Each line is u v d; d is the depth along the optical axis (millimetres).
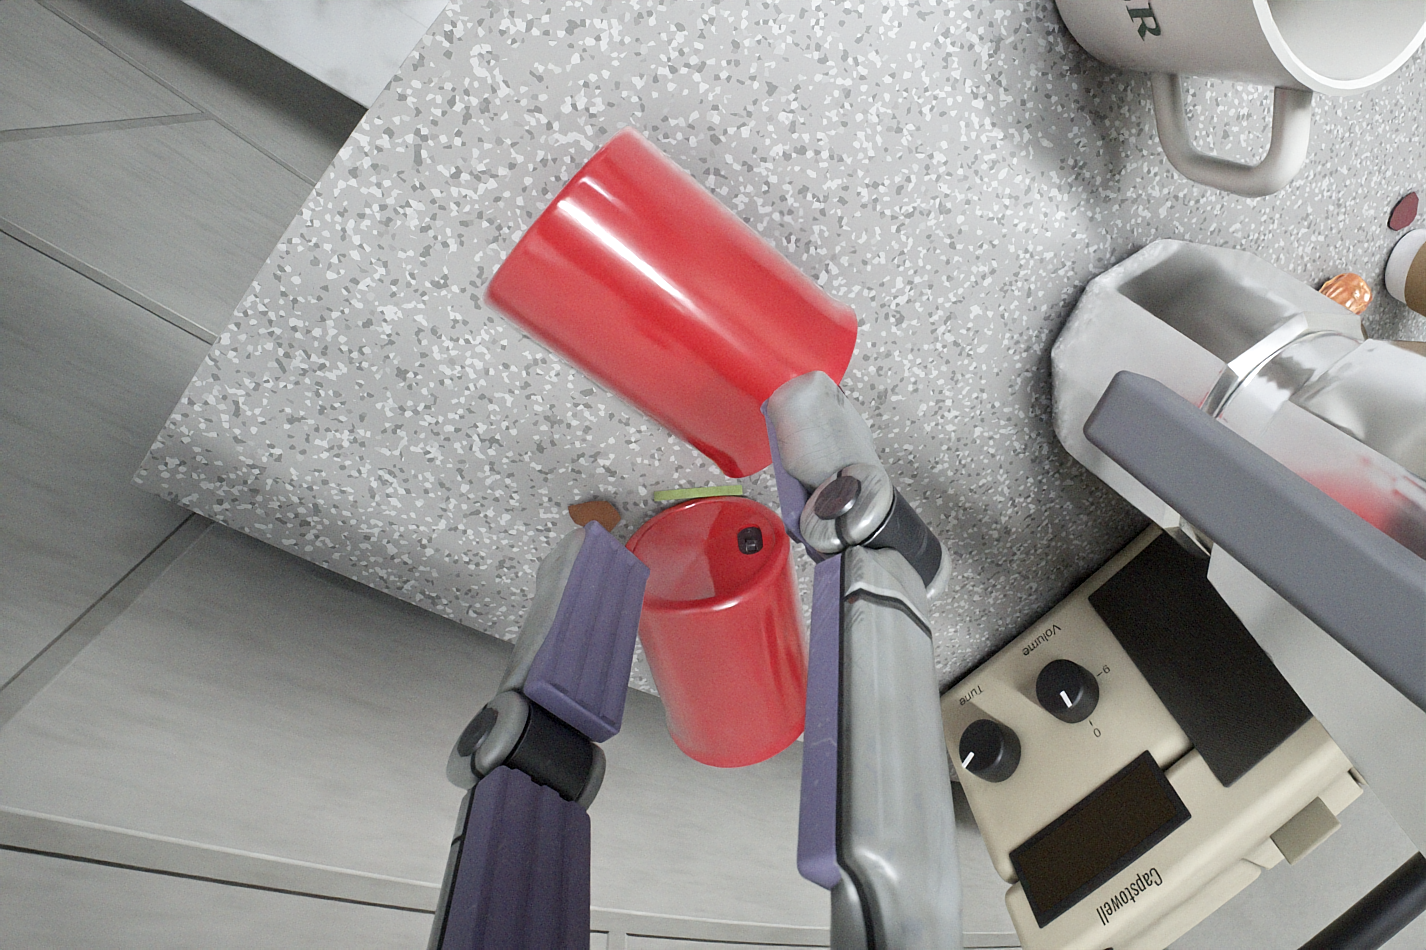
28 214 219
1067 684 274
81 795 127
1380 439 135
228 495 183
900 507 69
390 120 161
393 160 166
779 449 88
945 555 74
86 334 207
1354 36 163
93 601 156
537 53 168
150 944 118
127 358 214
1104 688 279
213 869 135
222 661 171
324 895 148
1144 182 250
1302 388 161
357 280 174
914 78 206
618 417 219
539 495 220
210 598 181
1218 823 214
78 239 230
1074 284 258
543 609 84
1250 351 183
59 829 120
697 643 190
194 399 169
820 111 201
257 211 333
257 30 242
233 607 184
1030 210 239
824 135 205
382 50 263
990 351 258
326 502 195
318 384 181
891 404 253
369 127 160
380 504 202
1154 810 229
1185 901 223
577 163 183
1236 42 144
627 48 176
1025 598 329
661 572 201
